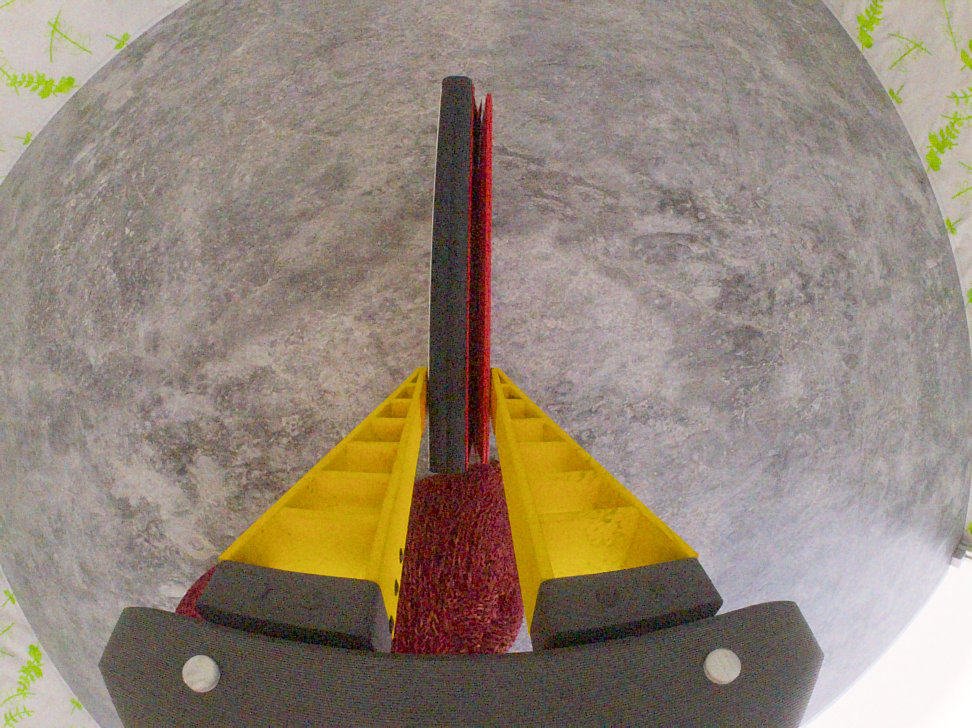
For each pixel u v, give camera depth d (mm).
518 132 248
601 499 95
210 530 241
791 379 259
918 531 277
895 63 220
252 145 239
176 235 237
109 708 228
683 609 53
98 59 208
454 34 245
